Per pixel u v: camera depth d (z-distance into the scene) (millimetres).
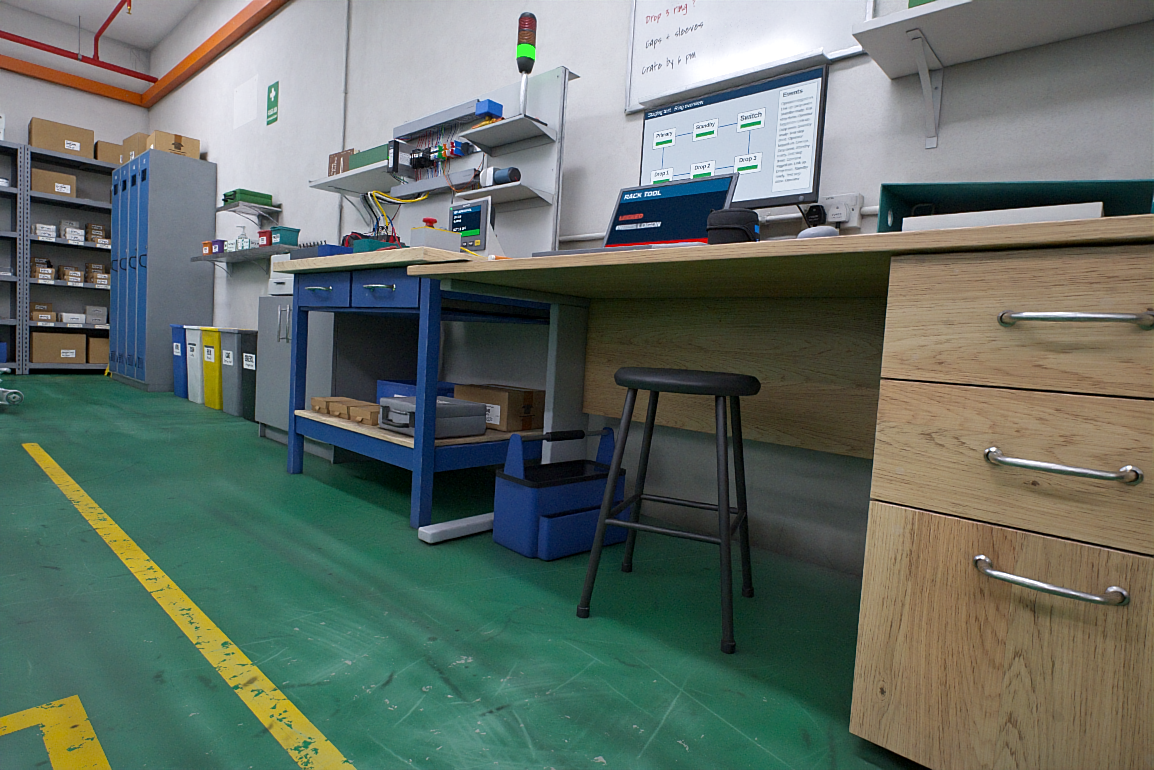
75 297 5929
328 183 3082
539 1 2436
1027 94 1385
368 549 1608
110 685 952
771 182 1572
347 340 2590
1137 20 1249
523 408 2176
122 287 5133
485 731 895
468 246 1983
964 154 1467
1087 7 1214
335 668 1037
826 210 1644
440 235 1758
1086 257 714
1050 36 1327
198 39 5196
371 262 1851
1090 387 712
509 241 2199
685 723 943
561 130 2055
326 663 1051
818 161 1494
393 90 3155
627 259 1138
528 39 1969
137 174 4804
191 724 872
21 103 5540
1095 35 1306
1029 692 751
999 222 784
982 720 784
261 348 3046
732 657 1156
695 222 1450
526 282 1627
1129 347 689
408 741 863
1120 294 694
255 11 4176
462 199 2381
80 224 5911
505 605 1321
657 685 1044
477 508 2053
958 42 1374
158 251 4654
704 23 1924
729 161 1651
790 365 1585
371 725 893
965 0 1223
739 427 1396
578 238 2270
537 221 2102
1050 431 737
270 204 4080
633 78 2110
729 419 1701
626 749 874
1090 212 726
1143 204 778
